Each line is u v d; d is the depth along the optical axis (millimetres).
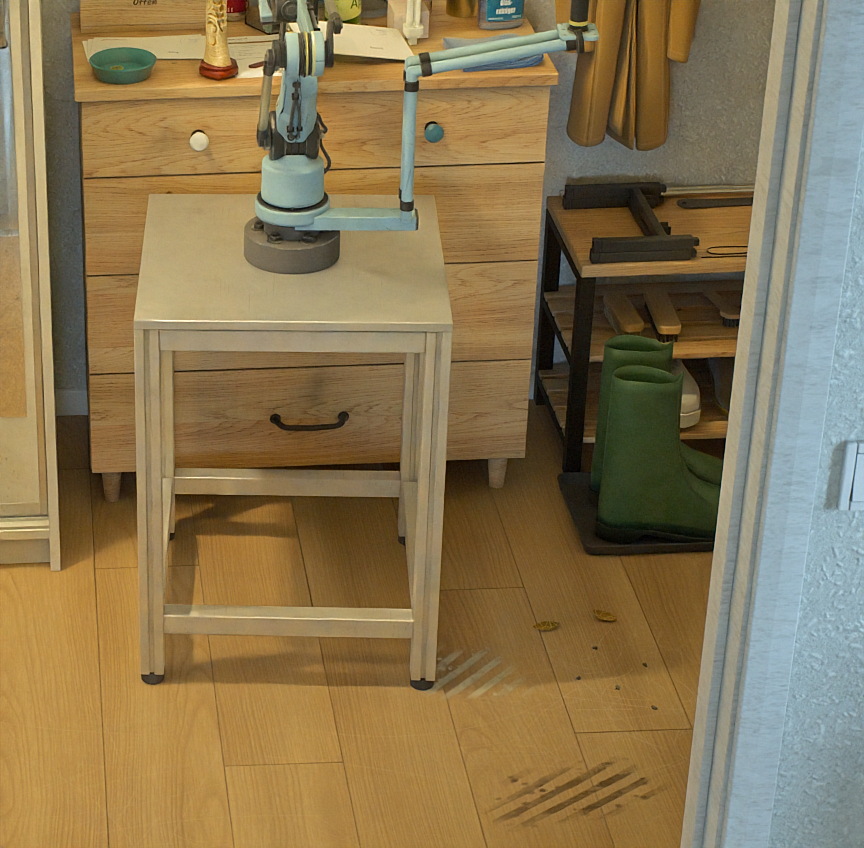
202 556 4336
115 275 4251
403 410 4222
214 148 4138
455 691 3937
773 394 2428
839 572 2529
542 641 4060
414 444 4250
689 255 4338
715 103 4547
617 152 4591
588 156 4594
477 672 3983
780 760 2643
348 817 3652
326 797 3697
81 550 4368
